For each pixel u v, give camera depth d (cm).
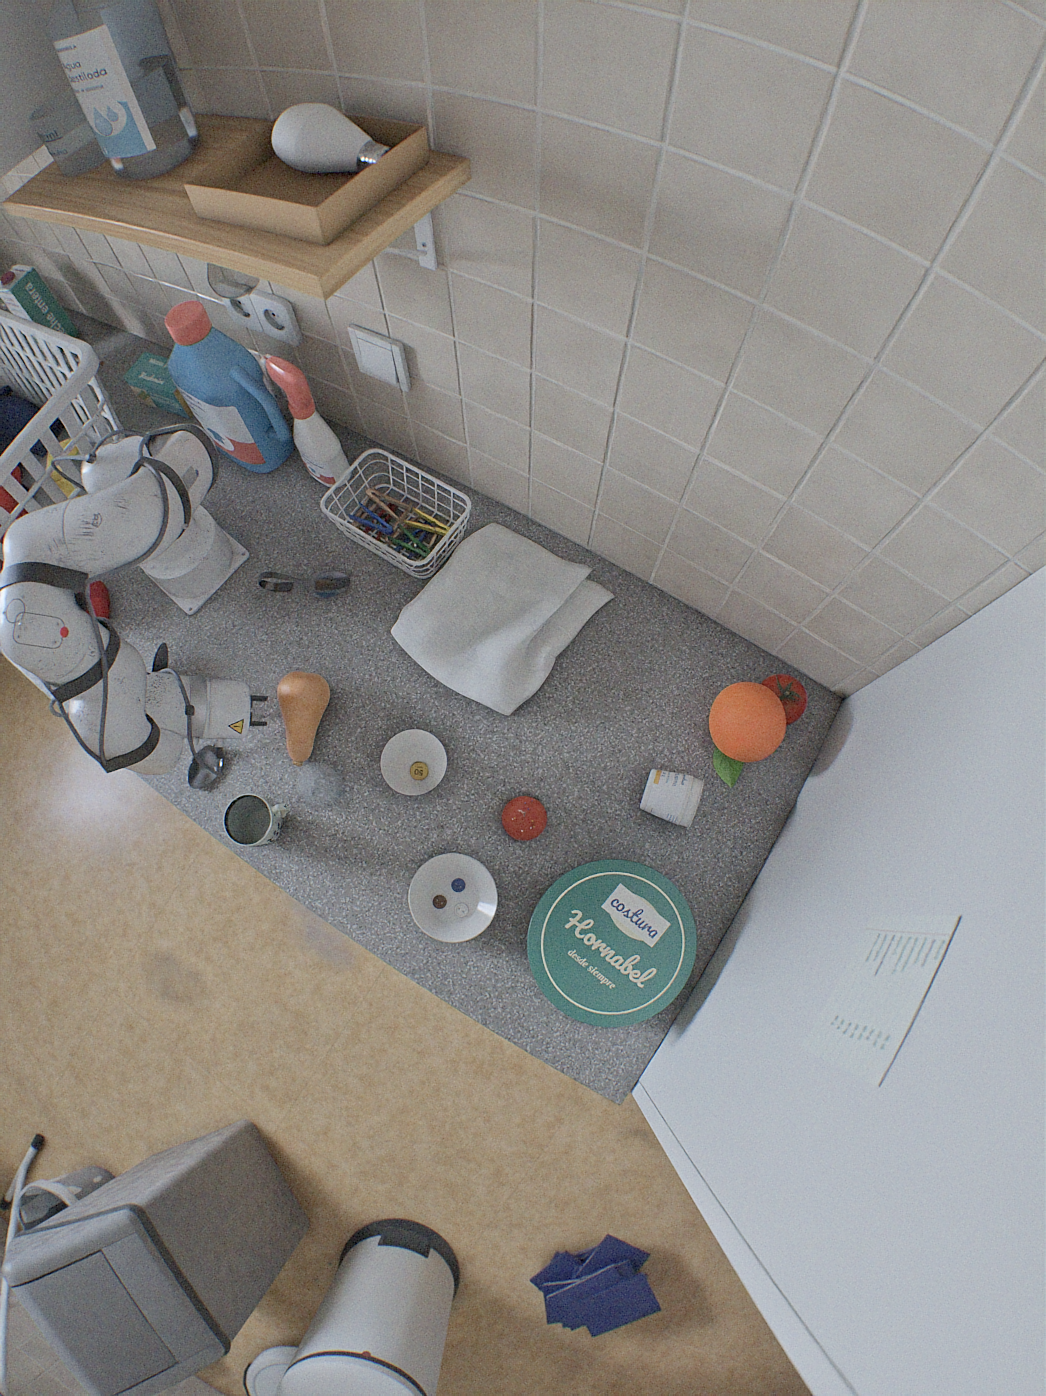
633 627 90.5
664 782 79.0
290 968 162.3
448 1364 129.5
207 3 35.8
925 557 56.3
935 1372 14.4
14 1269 68.2
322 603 92.3
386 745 84.5
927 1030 32.5
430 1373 93.4
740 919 77.6
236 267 43.2
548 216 47.2
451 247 55.6
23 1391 77.7
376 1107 152.1
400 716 87.6
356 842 83.0
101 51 31.5
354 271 42.6
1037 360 33.4
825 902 57.4
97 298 103.7
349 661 89.8
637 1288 126.6
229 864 170.0
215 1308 89.4
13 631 49.8
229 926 165.4
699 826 82.9
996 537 48.5
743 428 57.1
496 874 81.7
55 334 76.2
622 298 51.3
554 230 48.1
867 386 44.8
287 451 97.9
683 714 87.0
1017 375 35.4
